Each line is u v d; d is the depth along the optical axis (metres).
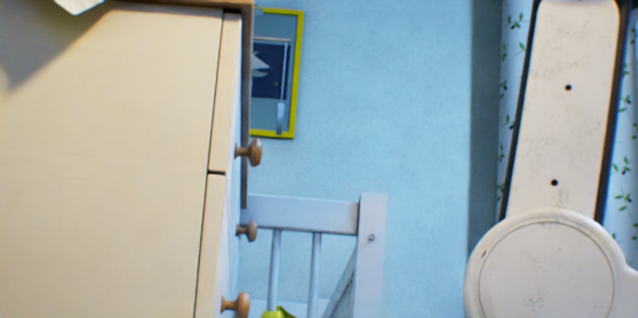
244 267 3.345
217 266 1.132
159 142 1.158
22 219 1.129
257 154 1.374
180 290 1.122
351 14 3.563
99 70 1.172
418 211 3.421
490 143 3.488
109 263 1.124
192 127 1.164
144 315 1.113
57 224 1.130
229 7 1.196
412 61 3.537
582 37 1.189
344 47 3.534
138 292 1.119
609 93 1.170
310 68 3.510
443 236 3.406
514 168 1.169
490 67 3.549
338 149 3.452
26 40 1.176
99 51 1.178
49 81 1.166
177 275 1.125
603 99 1.167
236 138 1.423
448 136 3.485
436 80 3.527
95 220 1.133
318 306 3.262
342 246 3.380
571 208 1.145
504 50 3.382
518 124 1.191
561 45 1.192
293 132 3.443
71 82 1.167
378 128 3.476
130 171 1.148
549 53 1.192
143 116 1.163
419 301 3.354
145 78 1.173
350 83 3.506
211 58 1.183
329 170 3.434
